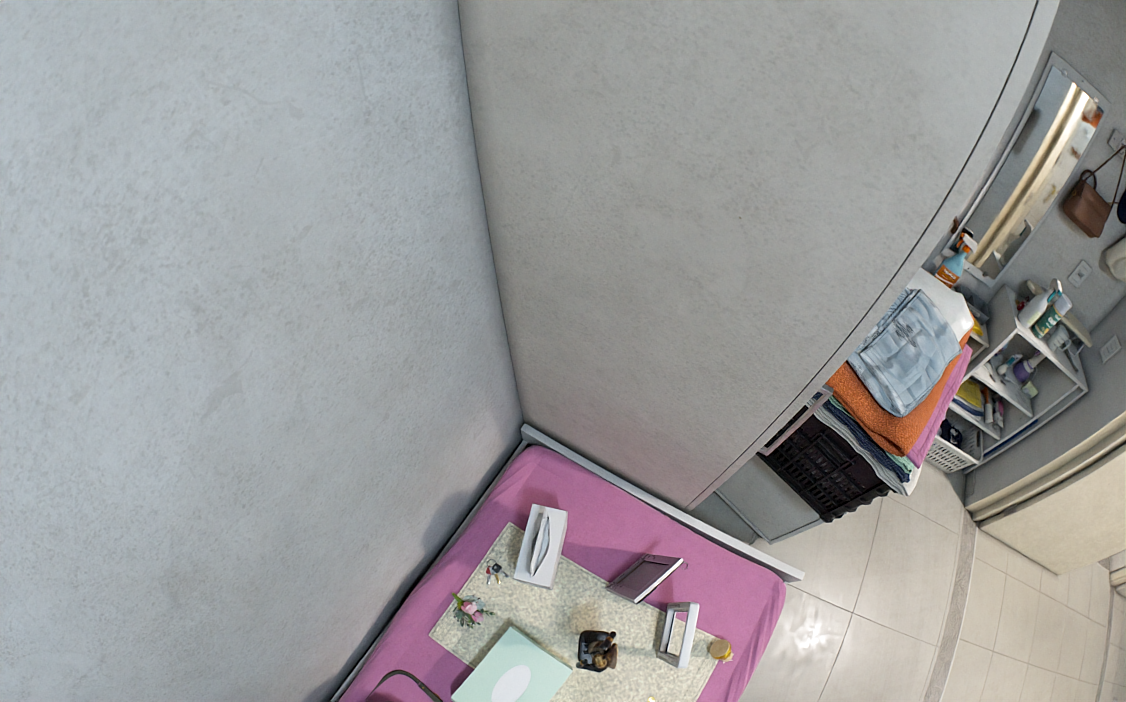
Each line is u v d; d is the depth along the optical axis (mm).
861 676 1076
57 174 113
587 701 782
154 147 182
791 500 1157
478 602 922
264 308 357
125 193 176
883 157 265
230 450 371
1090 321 814
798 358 491
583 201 509
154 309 239
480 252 674
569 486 1116
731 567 975
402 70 361
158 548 289
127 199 180
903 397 675
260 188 294
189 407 304
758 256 424
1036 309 876
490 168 550
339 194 381
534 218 582
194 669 349
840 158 292
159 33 134
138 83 142
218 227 272
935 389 687
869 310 381
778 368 526
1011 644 939
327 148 338
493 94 446
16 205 87
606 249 551
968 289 1247
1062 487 865
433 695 769
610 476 1144
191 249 255
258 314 352
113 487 227
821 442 868
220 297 302
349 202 398
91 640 178
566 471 1132
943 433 1584
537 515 886
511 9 342
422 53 368
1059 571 1032
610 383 808
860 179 293
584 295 652
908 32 176
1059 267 849
